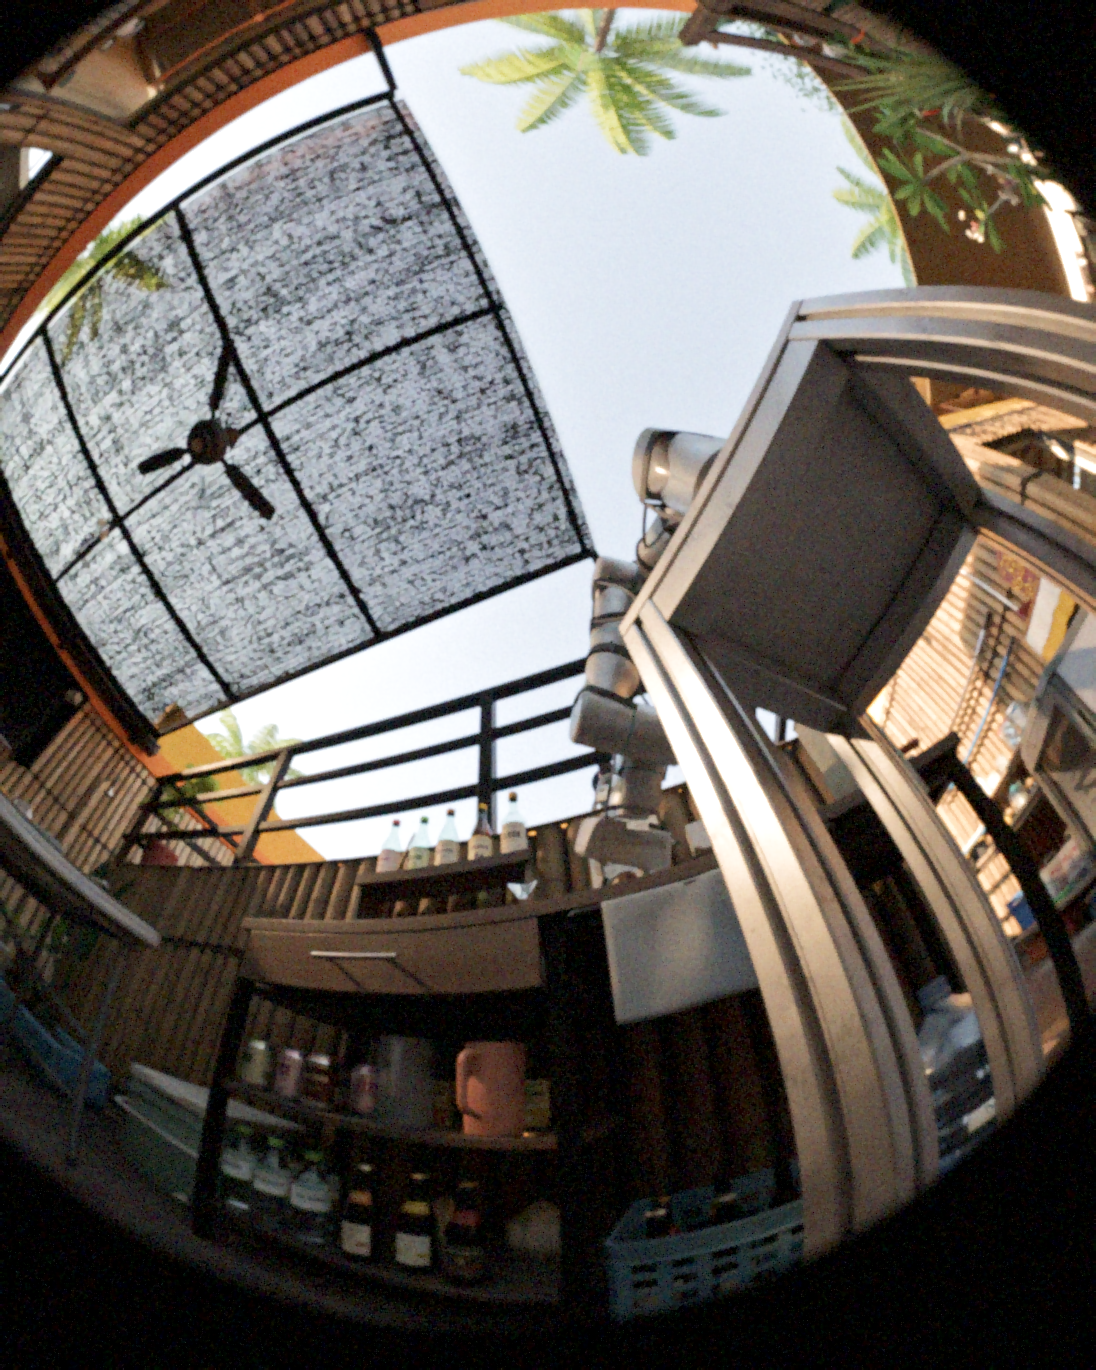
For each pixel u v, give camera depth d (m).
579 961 0.648
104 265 1.558
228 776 4.221
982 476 1.231
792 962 0.108
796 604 0.332
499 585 3.002
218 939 1.199
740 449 0.265
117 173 0.898
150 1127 0.254
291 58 0.752
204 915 1.332
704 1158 0.311
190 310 1.953
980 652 1.506
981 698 1.532
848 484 0.277
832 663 0.364
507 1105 0.361
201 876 1.513
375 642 3.017
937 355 0.116
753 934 0.129
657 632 0.299
